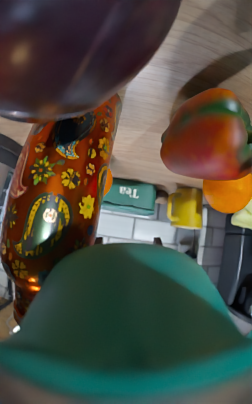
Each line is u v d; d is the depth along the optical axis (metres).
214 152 0.076
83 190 0.088
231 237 0.371
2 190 0.203
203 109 0.078
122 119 0.149
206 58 0.062
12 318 0.299
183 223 0.324
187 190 0.339
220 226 0.522
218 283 0.370
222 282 0.355
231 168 0.076
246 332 0.446
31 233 0.069
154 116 0.138
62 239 0.077
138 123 0.153
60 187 0.078
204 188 0.193
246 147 0.069
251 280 0.316
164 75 0.087
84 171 0.089
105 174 0.111
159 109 0.126
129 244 0.056
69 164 0.082
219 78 0.075
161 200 0.398
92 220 0.097
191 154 0.090
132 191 0.351
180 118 0.095
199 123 0.079
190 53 0.062
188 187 0.346
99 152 0.098
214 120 0.070
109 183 0.249
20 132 0.178
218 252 0.503
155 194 0.362
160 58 0.072
